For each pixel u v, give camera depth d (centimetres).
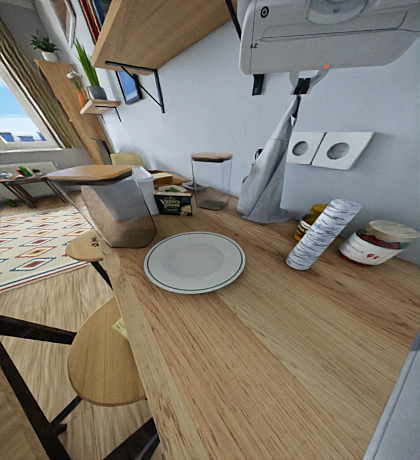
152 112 84.4
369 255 28.4
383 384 16.6
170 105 69.1
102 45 46.2
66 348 85.5
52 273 130.3
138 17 34.8
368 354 18.8
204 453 13.1
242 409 15.1
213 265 30.7
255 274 29.4
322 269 30.5
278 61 21.2
